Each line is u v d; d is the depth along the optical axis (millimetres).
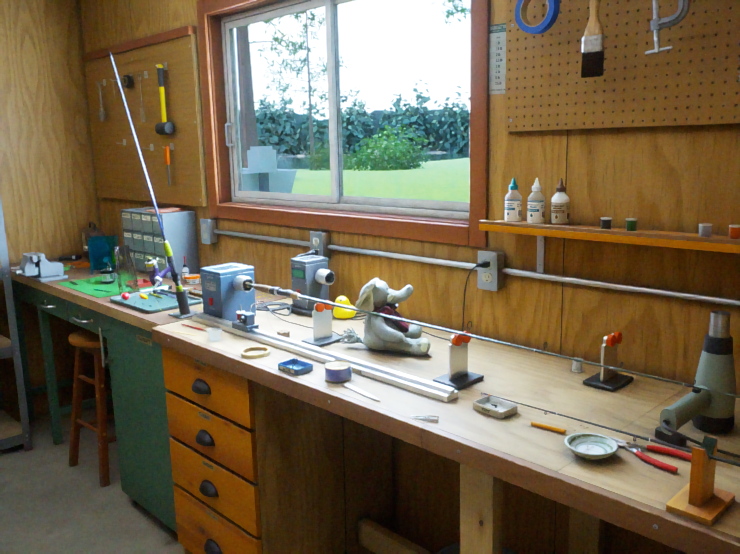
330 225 2523
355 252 2436
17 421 3849
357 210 2513
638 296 1726
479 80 1956
